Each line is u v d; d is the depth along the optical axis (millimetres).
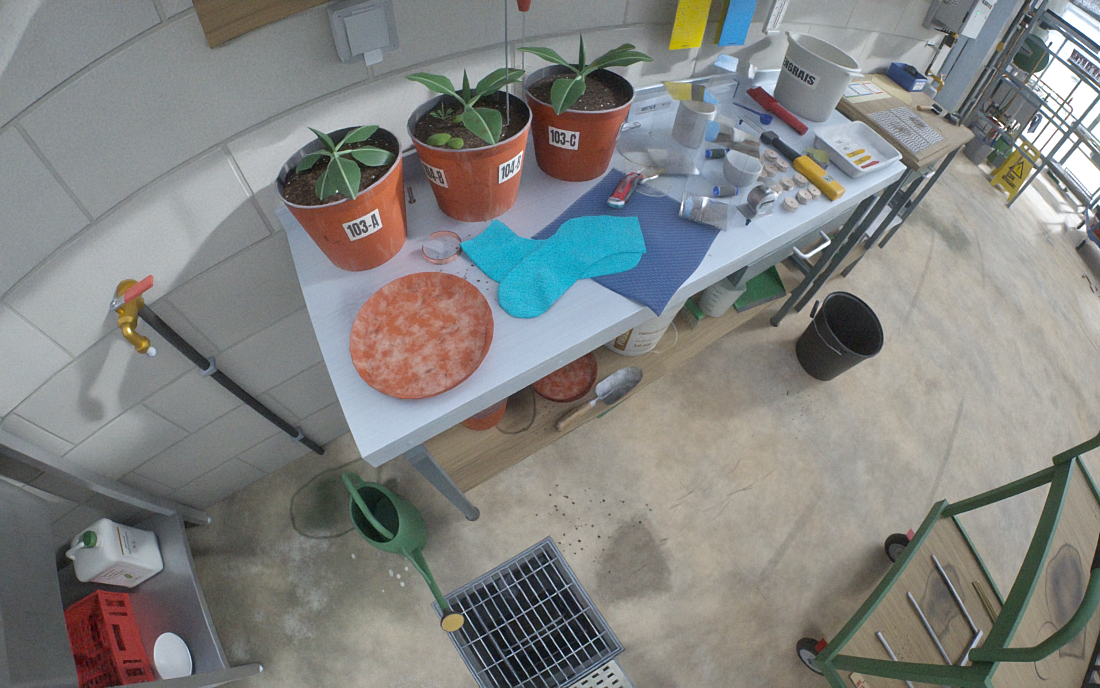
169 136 423
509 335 582
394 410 522
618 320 602
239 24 365
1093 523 475
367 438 502
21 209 306
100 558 676
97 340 543
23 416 483
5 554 349
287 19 411
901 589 884
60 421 568
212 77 406
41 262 376
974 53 1994
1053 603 408
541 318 597
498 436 1140
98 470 732
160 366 694
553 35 663
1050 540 462
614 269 642
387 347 561
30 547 418
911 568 912
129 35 283
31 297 390
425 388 535
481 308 590
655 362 1271
